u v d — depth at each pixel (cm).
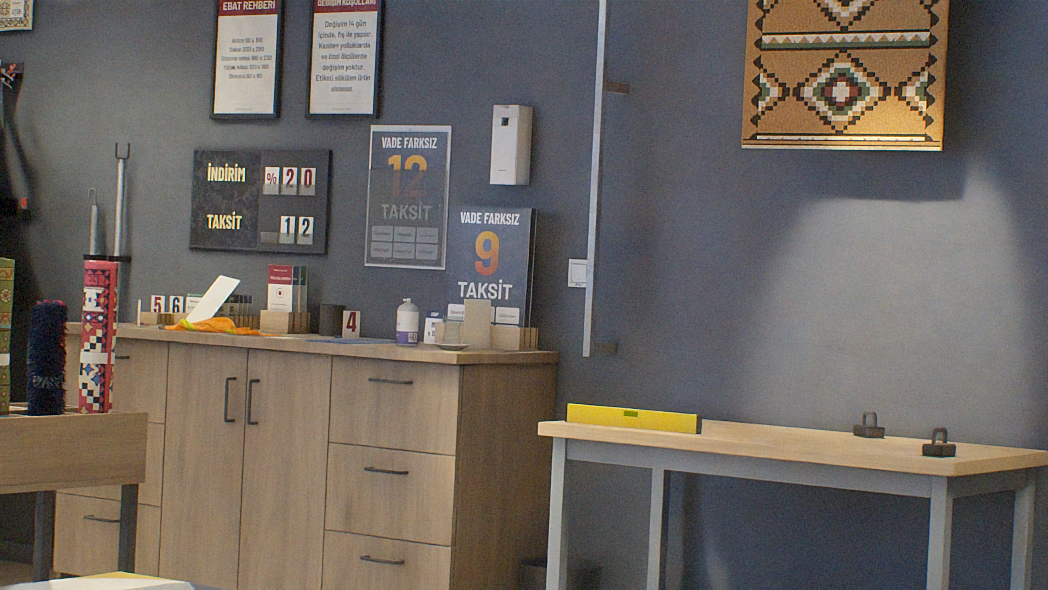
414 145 708.0
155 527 702.5
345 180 724.9
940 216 606.3
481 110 694.4
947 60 605.9
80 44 795.0
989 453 565.9
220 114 753.9
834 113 608.0
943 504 537.9
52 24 803.3
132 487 529.4
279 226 738.6
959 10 604.1
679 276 652.8
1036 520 589.5
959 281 602.9
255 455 679.3
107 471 521.0
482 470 647.2
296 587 669.2
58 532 727.1
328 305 712.9
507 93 688.8
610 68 667.5
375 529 652.4
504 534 657.8
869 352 617.8
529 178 683.7
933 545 539.2
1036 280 590.5
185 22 766.3
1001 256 596.2
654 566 644.5
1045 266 589.1
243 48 749.6
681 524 651.1
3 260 498.9
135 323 737.9
